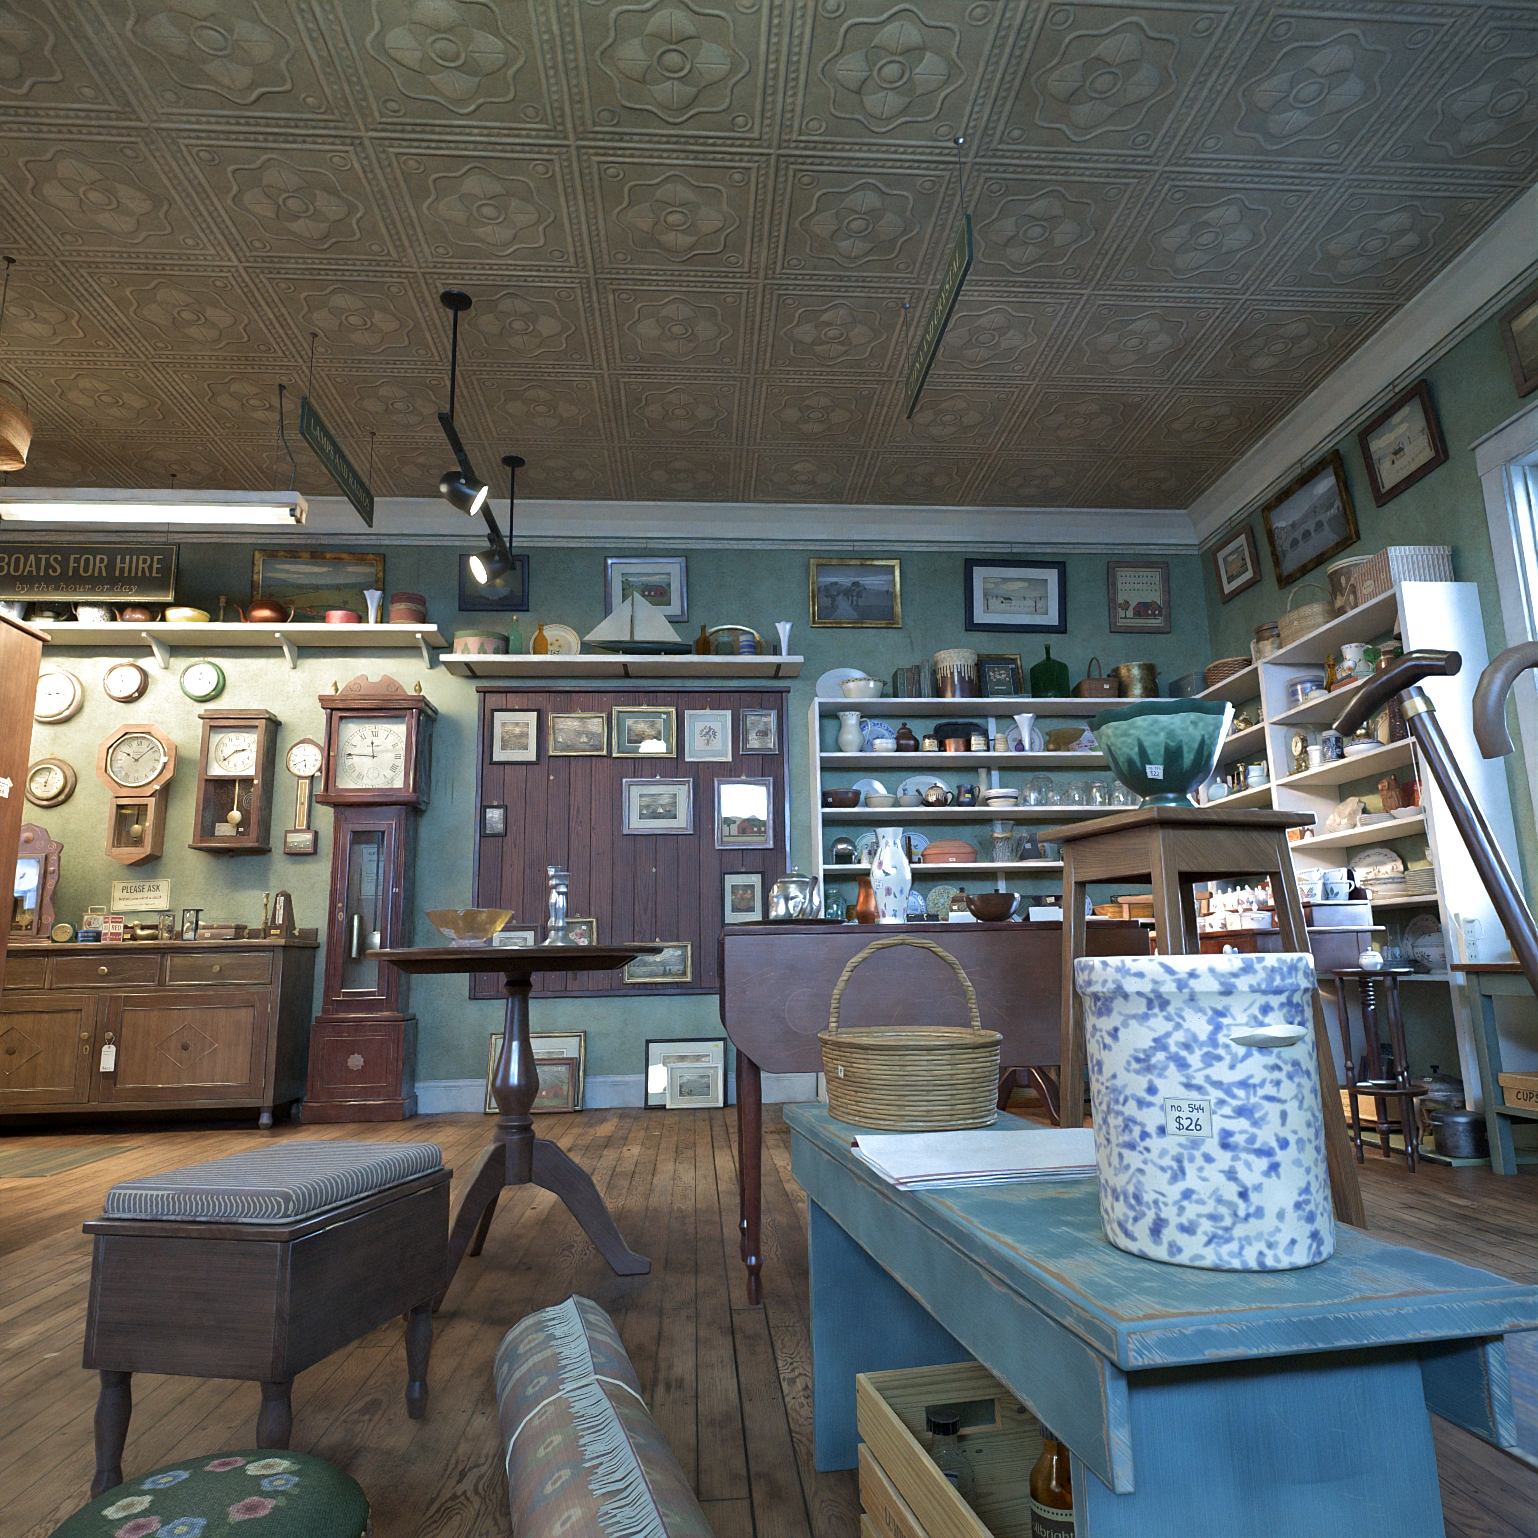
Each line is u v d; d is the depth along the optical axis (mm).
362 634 5174
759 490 5421
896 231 3530
